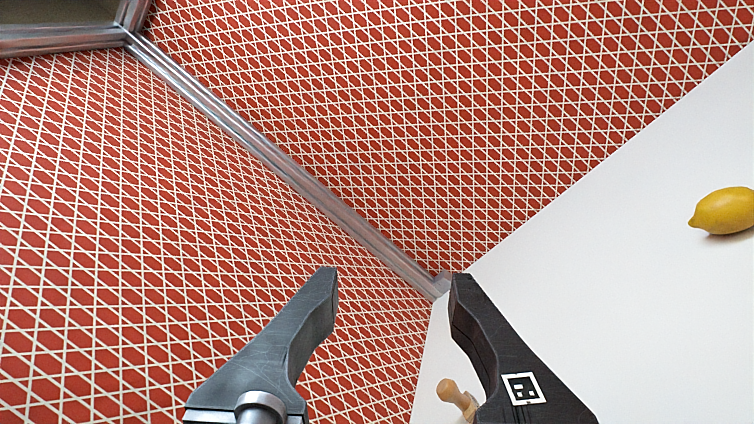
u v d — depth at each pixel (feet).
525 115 2.472
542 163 2.578
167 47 2.866
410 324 2.804
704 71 2.133
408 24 2.404
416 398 2.338
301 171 2.999
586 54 2.242
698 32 2.063
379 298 2.779
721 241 1.367
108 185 2.002
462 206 2.855
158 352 1.634
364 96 2.672
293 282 2.371
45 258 1.590
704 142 1.798
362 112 2.725
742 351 1.069
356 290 2.682
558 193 2.640
